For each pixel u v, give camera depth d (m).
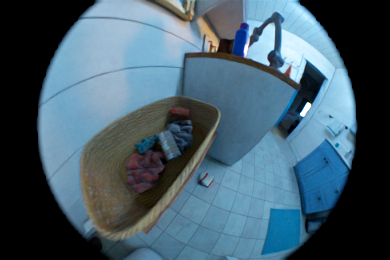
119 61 0.113
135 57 0.152
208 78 0.372
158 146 0.320
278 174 0.538
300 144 0.694
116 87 0.152
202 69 0.356
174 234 0.169
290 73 0.500
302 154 0.561
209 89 0.408
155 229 0.168
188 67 0.385
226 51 0.319
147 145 0.216
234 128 0.456
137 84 0.223
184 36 0.244
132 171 0.161
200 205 0.386
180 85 0.467
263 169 0.637
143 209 0.102
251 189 0.470
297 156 0.674
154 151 0.270
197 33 0.284
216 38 0.468
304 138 0.616
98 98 0.106
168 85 0.379
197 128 0.459
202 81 0.400
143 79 0.236
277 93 0.212
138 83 0.225
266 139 1.117
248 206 0.340
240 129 0.434
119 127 0.191
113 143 0.172
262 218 0.202
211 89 0.402
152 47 0.177
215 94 0.407
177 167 0.260
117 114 0.194
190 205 0.380
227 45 0.294
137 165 0.184
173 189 0.082
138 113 0.253
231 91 0.348
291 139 1.008
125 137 0.221
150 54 0.192
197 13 0.130
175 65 0.338
